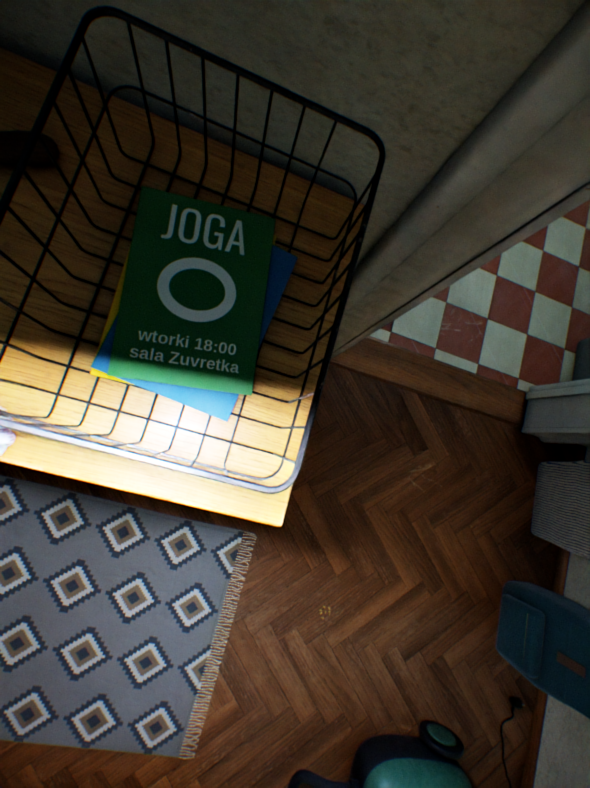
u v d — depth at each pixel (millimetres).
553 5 267
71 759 1109
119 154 421
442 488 1468
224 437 419
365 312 830
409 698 1361
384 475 1417
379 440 1425
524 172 384
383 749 1209
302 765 1256
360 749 1239
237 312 421
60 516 1154
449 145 396
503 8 276
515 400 1576
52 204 400
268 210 455
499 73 318
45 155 388
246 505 418
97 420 391
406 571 1403
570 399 1396
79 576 1151
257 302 428
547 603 1299
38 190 295
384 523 1399
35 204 396
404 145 411
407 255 558
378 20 304
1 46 428
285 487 291
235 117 361
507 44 297
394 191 480
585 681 1126
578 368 1639
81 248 390
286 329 447
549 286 1679
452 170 400
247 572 1272
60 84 281
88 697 1128
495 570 1489
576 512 1364
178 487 403
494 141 347
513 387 1585
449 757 1223
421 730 1295
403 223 504
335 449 1382
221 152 448
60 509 1155
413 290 677
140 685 1162
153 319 400
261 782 1223
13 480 1137
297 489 1336
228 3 322
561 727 1374
